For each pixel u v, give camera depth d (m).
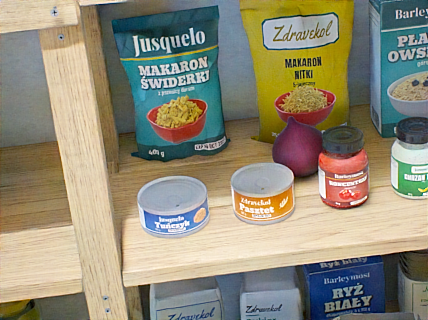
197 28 1.312
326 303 1.492
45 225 1.261
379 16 1.301
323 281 1.473
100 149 1.080
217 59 1.341
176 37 1.311
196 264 1.162
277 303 1.474
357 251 1.175
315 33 1.309
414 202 1.236
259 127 1.391
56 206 1.299
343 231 1.193
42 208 1.298
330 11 1.309
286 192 1.212
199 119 1.356
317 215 1.229
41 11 0.989
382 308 1.513
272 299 1.474
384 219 1.208
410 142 1.205
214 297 1.463
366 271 1.476
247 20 1.313
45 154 1.426
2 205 1.313
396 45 1.317
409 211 1.219
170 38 1.309
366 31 1.436
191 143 1.365
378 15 1.306
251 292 1.466
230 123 1.462
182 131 1.352
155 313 1.460
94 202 1.110
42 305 1.604
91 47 1.352
